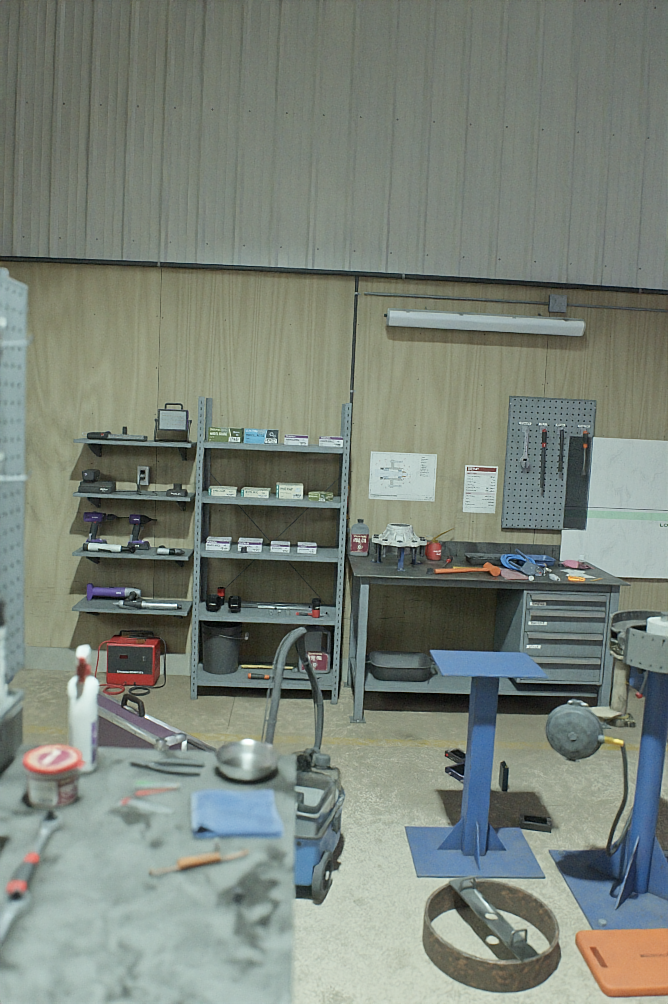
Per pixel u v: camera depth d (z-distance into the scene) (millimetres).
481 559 4687
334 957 2432
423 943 2497
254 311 4792
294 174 4731
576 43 4677
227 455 4879
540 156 4762
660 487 4942
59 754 1619
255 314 4794
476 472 4903
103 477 4870
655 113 4753
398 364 4852
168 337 4793
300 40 4648
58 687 4684
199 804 1586
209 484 4872
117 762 1796
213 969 1131
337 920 2620
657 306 4861
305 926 2581
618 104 4741
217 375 4826
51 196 4682
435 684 4506
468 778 3010
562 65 4706
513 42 4684
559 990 2311
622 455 4913
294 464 4897
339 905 2705
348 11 4637
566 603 4352
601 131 4756
